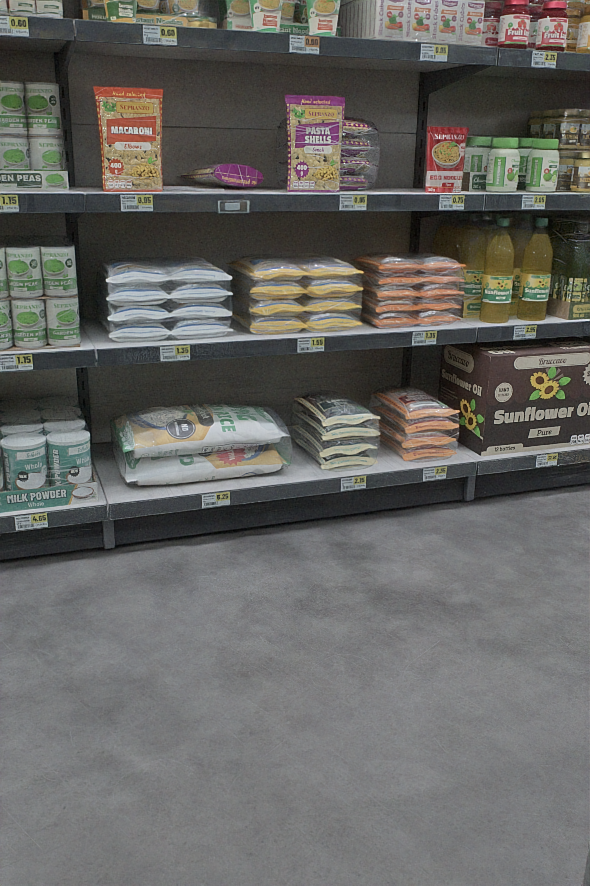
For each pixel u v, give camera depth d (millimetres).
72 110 2065
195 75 2135
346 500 2204
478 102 2415
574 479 2446
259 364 2444
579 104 2525
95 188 2022
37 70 2012
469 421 2340
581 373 2318
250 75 2180
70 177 2108
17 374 2222
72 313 1868
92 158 2115
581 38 2123
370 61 2087
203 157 2205
